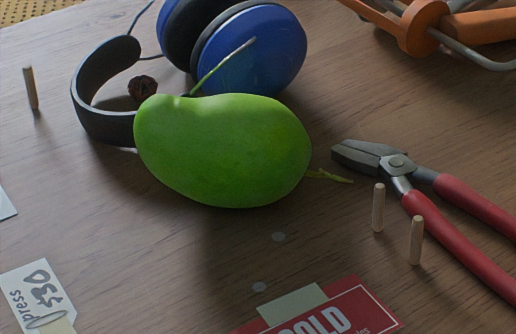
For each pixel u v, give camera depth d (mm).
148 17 936
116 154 771
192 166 670
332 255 678
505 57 871
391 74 853
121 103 825
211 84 778
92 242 693
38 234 700
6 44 902
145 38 906
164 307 643
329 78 849
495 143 774
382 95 828
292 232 697
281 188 690
